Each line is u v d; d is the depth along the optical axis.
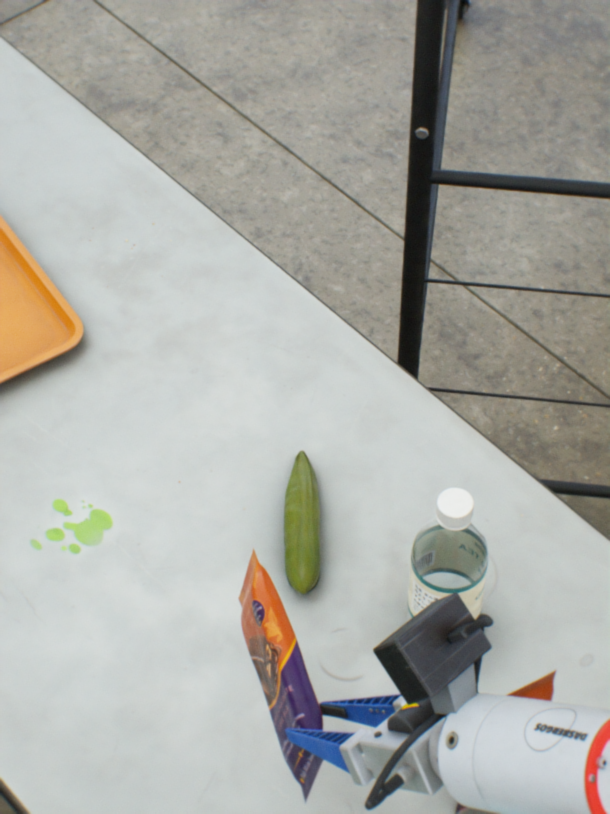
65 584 1.582
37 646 1.539
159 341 1.777
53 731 1.483
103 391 1.733
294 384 1.737
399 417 1.708
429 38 1.747
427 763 1.150
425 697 1.105
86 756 1.467
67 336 1.770
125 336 1.782
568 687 1.507
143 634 1.546
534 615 1.556
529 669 1.519
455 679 1.119
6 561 1.599
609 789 1.028
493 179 1.905
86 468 1.670
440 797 1.440
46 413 1.715
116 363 1.758
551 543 1.607
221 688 1.509
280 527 1.622
